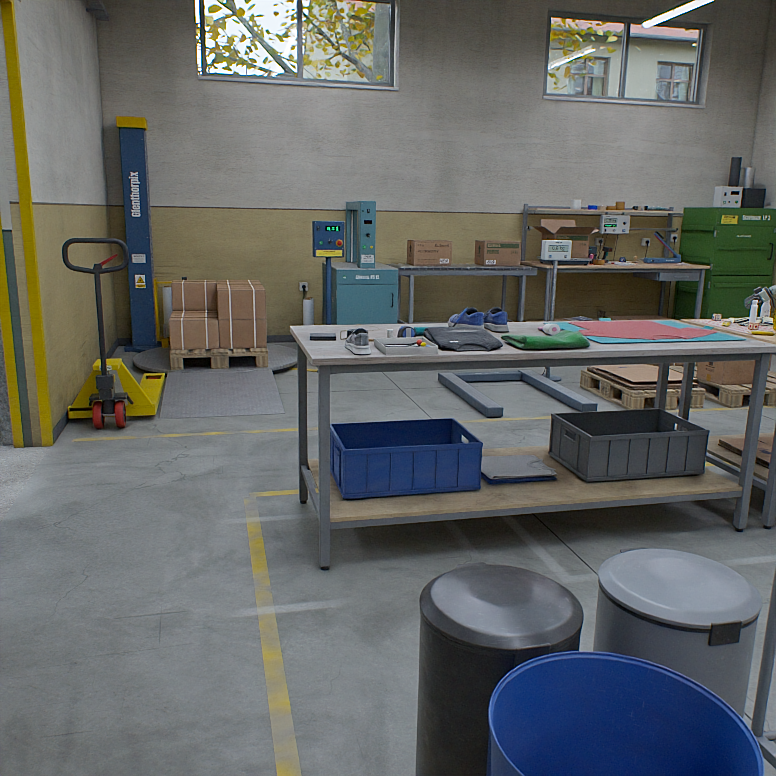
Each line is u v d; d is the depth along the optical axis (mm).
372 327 3447
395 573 2925
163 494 3686
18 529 3257
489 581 1586
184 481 3867
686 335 3316
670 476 3433
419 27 7570
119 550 3076
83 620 2551
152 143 7247
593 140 8272
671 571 1645
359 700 2161
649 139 8421
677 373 5754
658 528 3395
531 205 8280
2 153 3986
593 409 5340
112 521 3358
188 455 4275
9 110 3947
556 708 1343
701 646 1507
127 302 7533
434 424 3504
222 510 3504
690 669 1521
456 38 7679
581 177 8339
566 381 6370
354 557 3054
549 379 6086
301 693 2187
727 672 1532
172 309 6795
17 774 1855
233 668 2300
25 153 4009
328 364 2714
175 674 2265
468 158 7996
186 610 2627
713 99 8488
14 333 4206
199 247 7571
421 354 2812
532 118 8056
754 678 2300
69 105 5387
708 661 1515
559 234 7615
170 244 7500
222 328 6325
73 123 5523
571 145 8227
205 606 2656
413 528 3345
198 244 7562
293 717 2083
